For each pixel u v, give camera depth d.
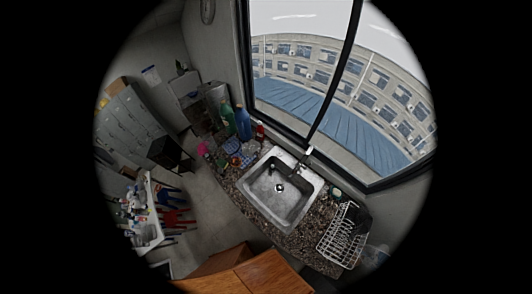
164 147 0.912
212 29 0.460
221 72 0.815
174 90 1.135
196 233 0.866
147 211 0.436
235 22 0.353
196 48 0.848
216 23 0.394
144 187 0.601
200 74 1.334
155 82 1.035
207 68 0.986
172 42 0.827
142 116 0.913
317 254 0.305
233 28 0.380
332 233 0.365
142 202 0.460
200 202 1.205
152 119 1.107
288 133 0.782
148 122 1.056
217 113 0.935
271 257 0.382
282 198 0.718
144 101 0.895
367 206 0.412
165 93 1.334
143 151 1.123
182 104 1.054
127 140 0.757
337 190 0.546
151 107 1.126
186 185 1.355
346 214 0.420
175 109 1.714
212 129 1.523
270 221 0.482
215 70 0.873
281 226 0.459
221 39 0.497
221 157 0.782
